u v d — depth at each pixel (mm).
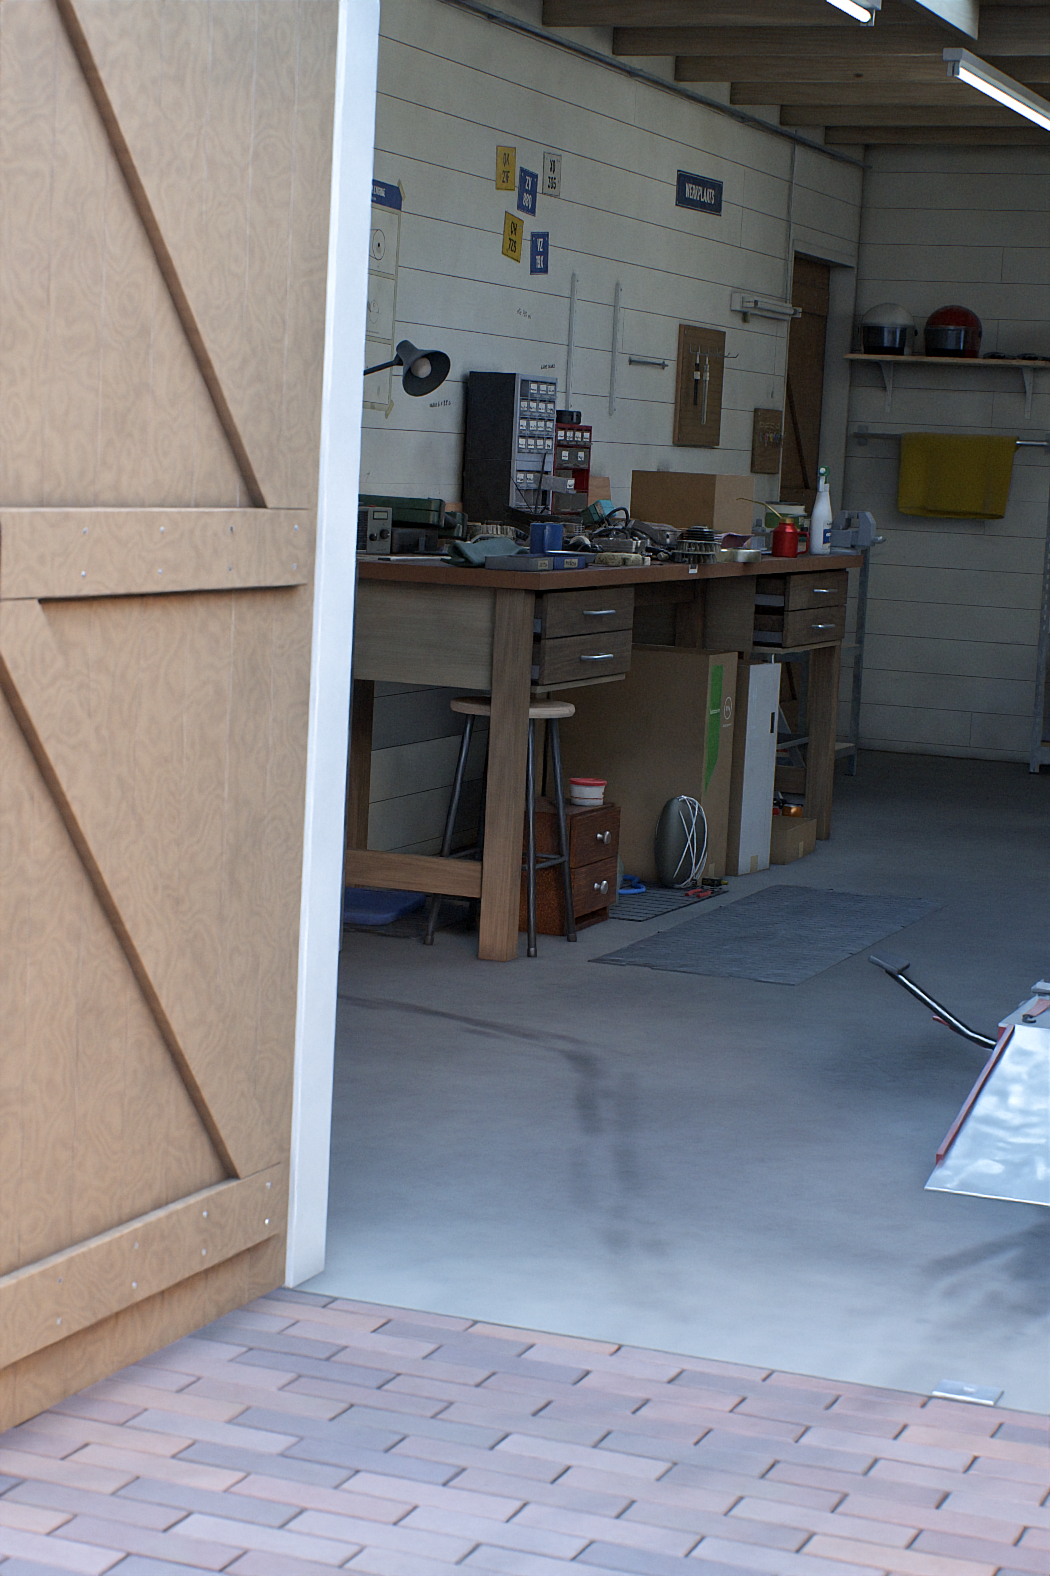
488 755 6783
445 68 8090
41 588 3303
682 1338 3977
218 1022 3790
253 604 3819
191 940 3745
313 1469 3406
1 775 3299
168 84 3501
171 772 3658
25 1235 3435
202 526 3633
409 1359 3828
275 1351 3841
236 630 3782
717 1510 3340
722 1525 3289
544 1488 3379
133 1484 3325
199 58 3563
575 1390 3738
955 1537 3289
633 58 9459
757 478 11107
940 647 12151
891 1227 4613
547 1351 3893
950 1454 3565
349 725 6797
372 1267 4243
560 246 9009
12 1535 3155
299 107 3813
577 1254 4367
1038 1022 5477
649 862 8207
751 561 8090
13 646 3261
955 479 11928
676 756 8150
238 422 3695
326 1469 3408
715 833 8277
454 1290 4149
